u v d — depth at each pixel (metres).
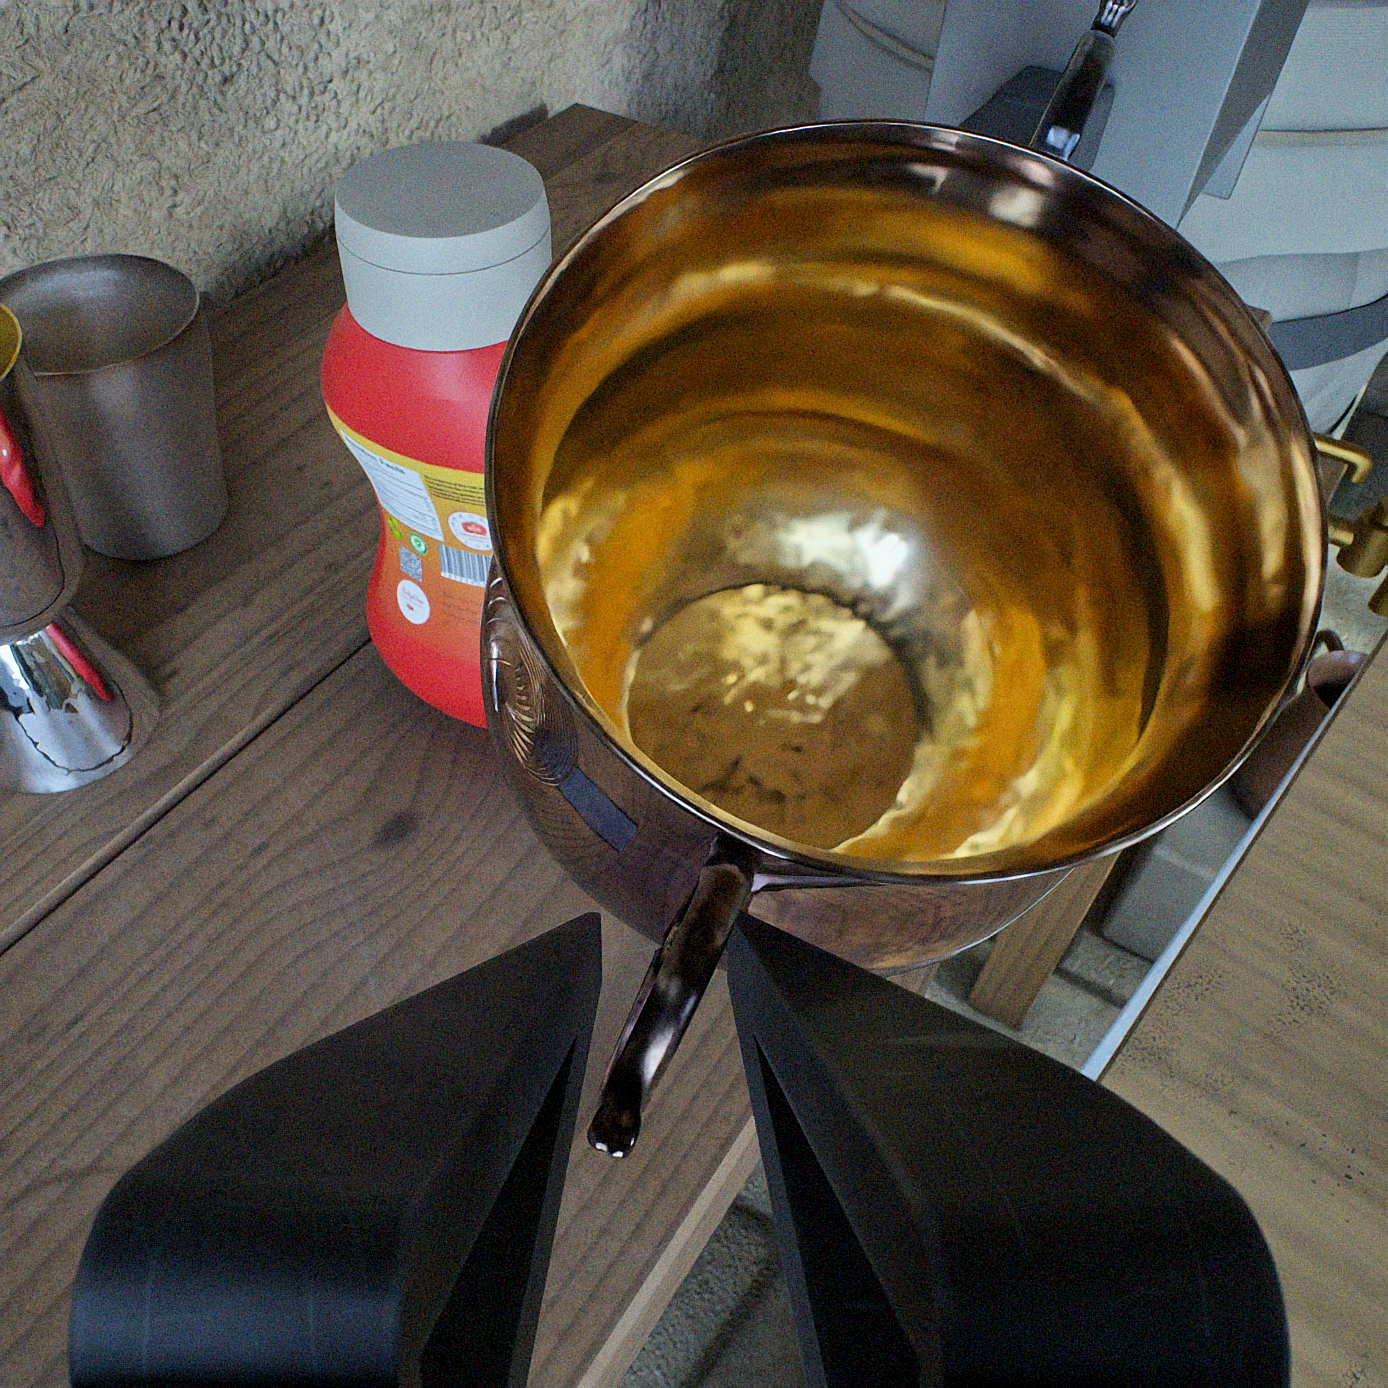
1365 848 0.493
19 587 0.345
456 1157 0.079
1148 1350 0.066
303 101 0.612
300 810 0.399
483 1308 0.105
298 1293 0.068
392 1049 0.096
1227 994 0.449
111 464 0.435
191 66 0.556
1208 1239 0.068
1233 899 0.476
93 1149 0.325
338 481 0.511
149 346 0.474
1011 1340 0.067
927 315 0.181
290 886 0.380
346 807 0.400
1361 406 2.010
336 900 0.377
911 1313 0.073
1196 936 0.465
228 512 0.497
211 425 0.460
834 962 0.120
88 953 0.364
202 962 0.362
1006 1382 0.067
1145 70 0.330
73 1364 0.069
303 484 0.510
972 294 0.171
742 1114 0.334
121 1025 0.349
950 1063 0.092
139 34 0.530
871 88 0.761
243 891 0.379
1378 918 0.472
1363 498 1.842
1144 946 1.301
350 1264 0.069
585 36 0.779
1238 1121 0.418
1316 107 0.646
